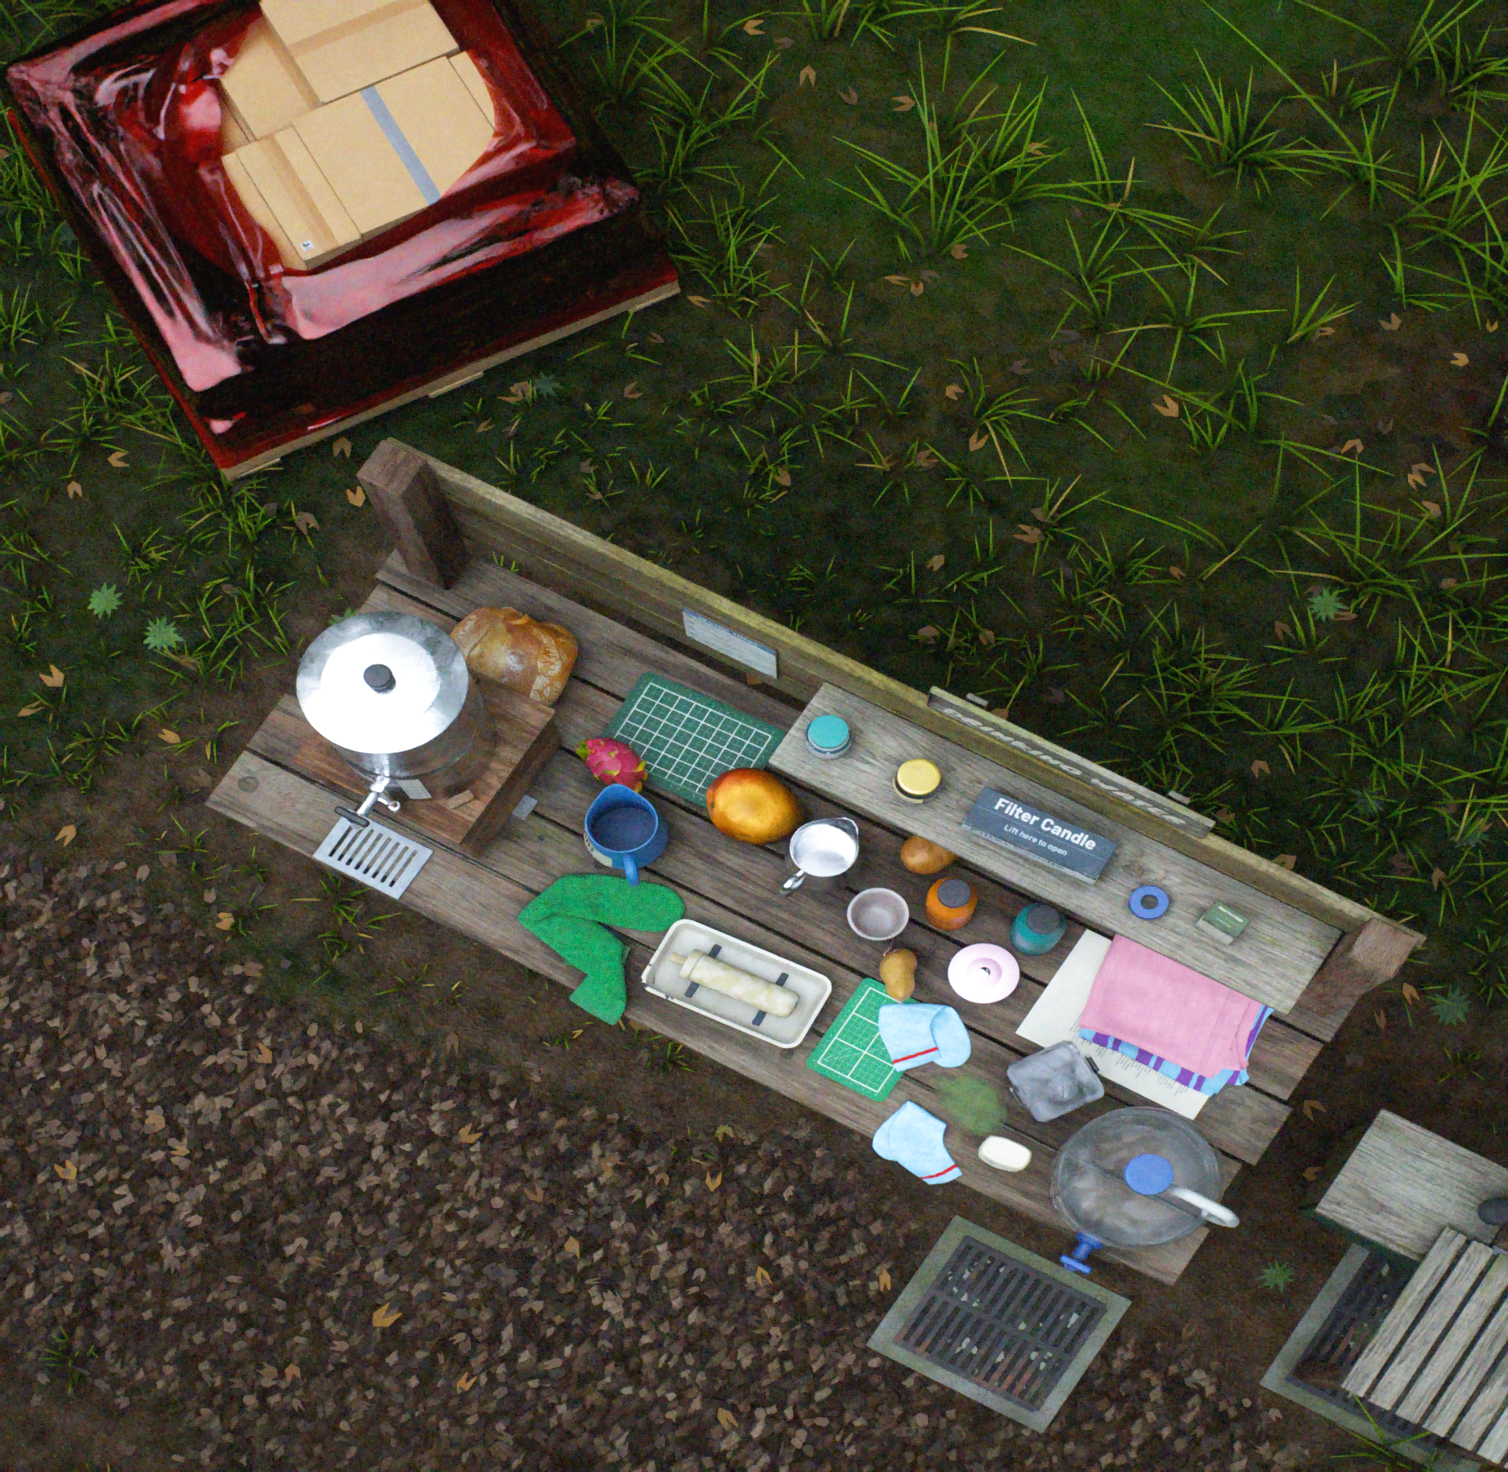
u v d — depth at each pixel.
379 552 5.999
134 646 5.966
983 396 6.009
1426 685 5.914
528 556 4.911
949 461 6.021
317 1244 5.719
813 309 6.090
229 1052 5.798
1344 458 5.884
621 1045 5.790
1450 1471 5.600
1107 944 5.017
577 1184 5.736
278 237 5.616
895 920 5.007
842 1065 4.979
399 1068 5.787
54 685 5.949
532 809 5.075
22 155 6.184
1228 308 6.079
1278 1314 5.667
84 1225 5.733
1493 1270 5.133
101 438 6.011
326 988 5.821
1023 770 4.625
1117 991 4.978
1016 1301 5.676
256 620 5.947
